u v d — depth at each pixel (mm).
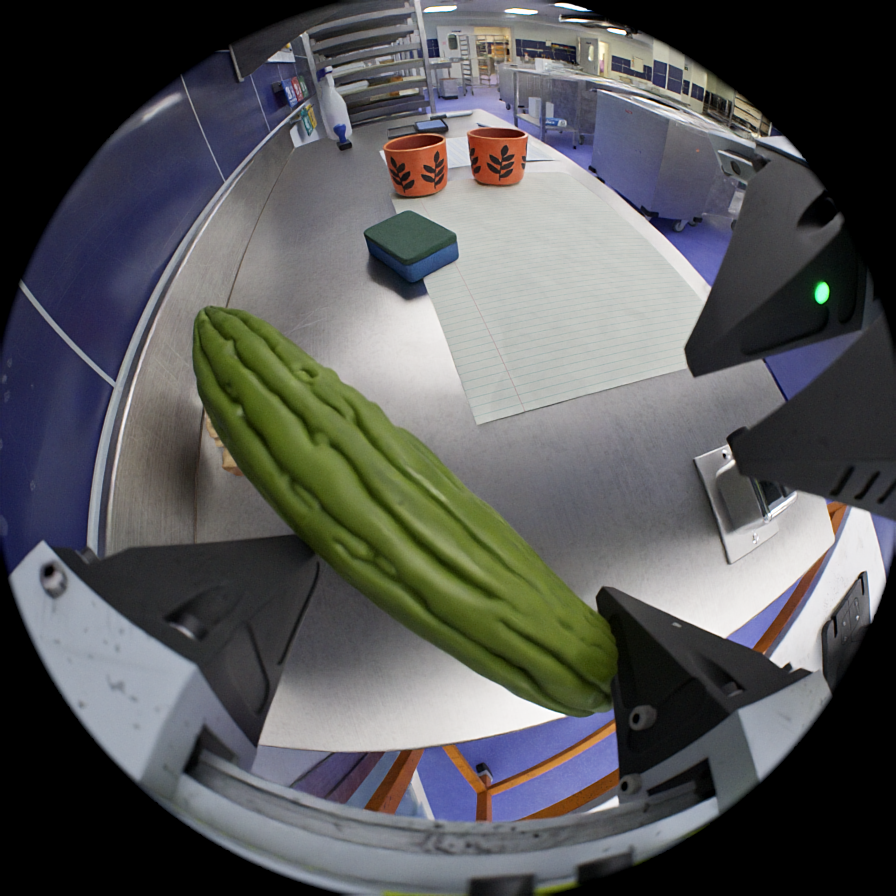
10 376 73
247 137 443
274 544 75
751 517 176
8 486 70
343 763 339
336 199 454
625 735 55
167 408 238
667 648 58
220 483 261
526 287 317
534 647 68
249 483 259
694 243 1718
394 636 205
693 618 185
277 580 59
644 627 68
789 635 166
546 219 373
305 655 201
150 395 215
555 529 225
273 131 595
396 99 1295
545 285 317
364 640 205
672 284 313
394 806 291
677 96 2570
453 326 302
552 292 312
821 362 753
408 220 337
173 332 253
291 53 600
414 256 305
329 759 315
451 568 70
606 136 1498
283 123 675
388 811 271
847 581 162
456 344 293
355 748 170
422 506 70
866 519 179
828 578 174
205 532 244
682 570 201
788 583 175
